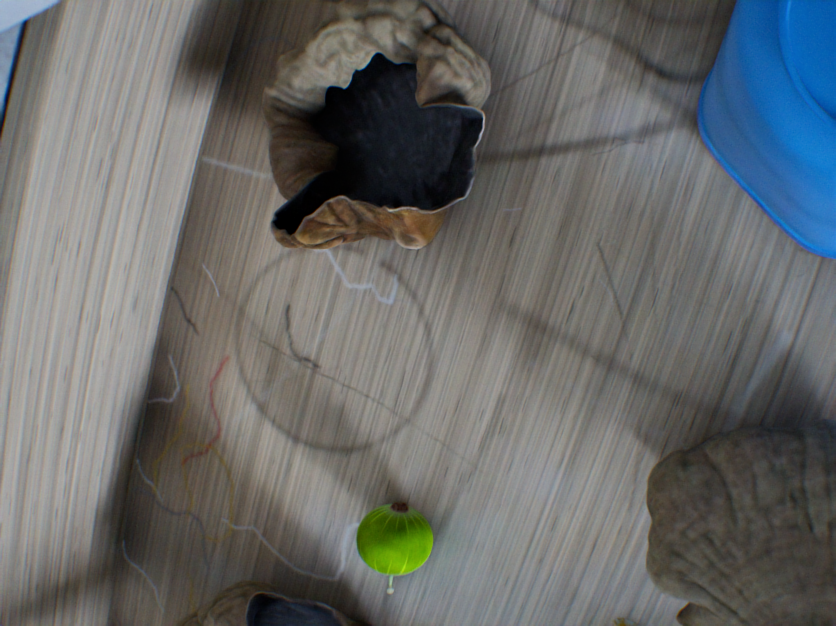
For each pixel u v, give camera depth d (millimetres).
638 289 221
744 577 183
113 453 277
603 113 219
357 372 254
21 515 242
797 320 207
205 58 250
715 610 186
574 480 233
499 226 233
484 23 228
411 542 233
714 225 212
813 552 177
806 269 204
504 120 229
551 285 230
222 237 267
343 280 252
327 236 217
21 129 204
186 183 265
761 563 181
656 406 223
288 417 265
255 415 269
